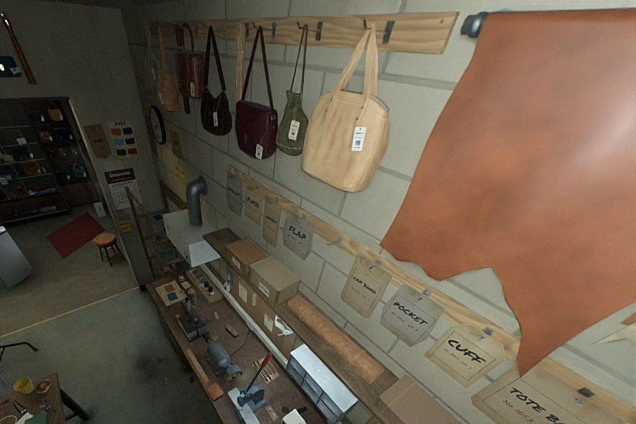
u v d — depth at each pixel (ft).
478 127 1.780
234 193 5.270
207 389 6.246
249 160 4.669
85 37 6.796
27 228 16.177
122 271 13.653
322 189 3.545
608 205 1.462
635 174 1.355
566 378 2.121
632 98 1.283
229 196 5.486
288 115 3.104
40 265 13.705
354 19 2.417
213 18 4.068
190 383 9.391
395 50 2.247
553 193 1.593
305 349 5.093
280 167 4.067
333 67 2.808
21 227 16.227
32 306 11.663
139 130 8.707
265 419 5.863
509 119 1.654
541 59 1.469
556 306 1.776
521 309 1.953
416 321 2.963
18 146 15.082
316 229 3.841
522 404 2.386
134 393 9.041
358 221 3.268
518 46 1.517
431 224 2.259
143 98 7.938
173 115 6.612
